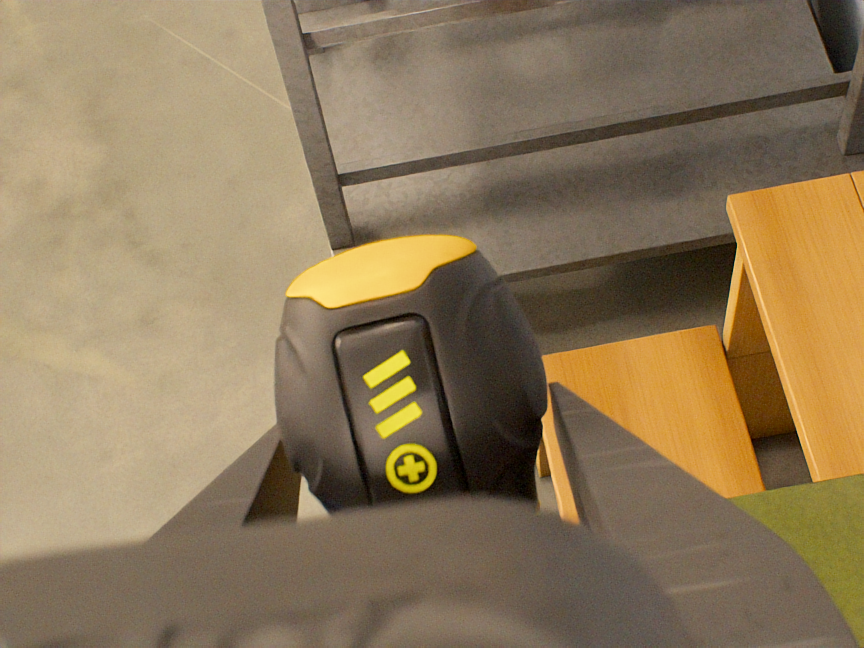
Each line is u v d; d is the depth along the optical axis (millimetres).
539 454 1452
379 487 191
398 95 1583
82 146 1781
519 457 193
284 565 57
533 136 1448
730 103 1422
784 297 1104
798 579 153
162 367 1612
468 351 189
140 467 1552
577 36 1601
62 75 1842
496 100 1567
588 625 52
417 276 189
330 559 57
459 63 1597
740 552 160
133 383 1605
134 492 1538
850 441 1040
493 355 190
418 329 188
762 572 156
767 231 1135
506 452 191
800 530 510
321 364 190
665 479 178
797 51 1562
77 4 1901
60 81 1837
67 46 1866
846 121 1453
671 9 1608
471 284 192
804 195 1149
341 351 189
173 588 57
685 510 171
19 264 1701
